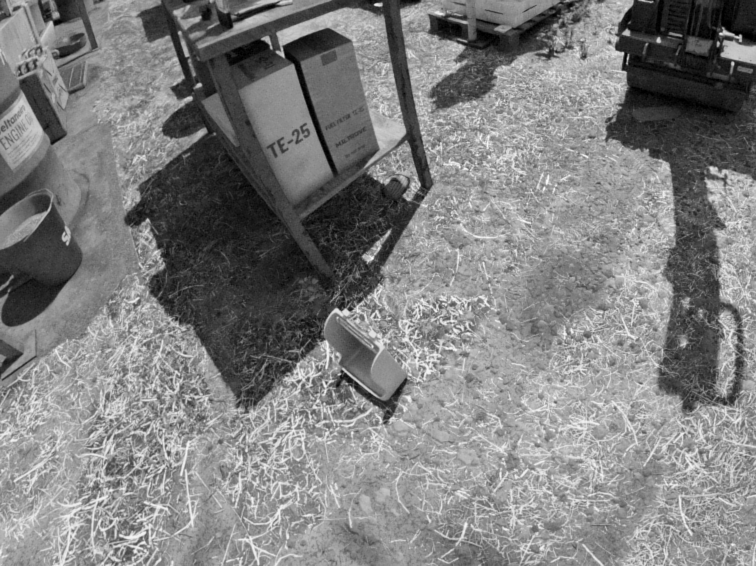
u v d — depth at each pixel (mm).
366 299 776
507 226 1139
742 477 407
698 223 1213
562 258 1047
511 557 233
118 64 1360
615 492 399
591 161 1504
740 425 540
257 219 893
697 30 1549
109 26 1789
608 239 1135
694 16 1572
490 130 1633
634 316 866
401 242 1000
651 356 747
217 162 1049
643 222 1213
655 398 632
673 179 1427
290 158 747
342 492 268
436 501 322
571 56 2442
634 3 1750
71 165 571
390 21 980
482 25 2473
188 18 553
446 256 985
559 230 1155
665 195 1346
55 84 728
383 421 470
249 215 893
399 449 416
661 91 1952
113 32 1721
